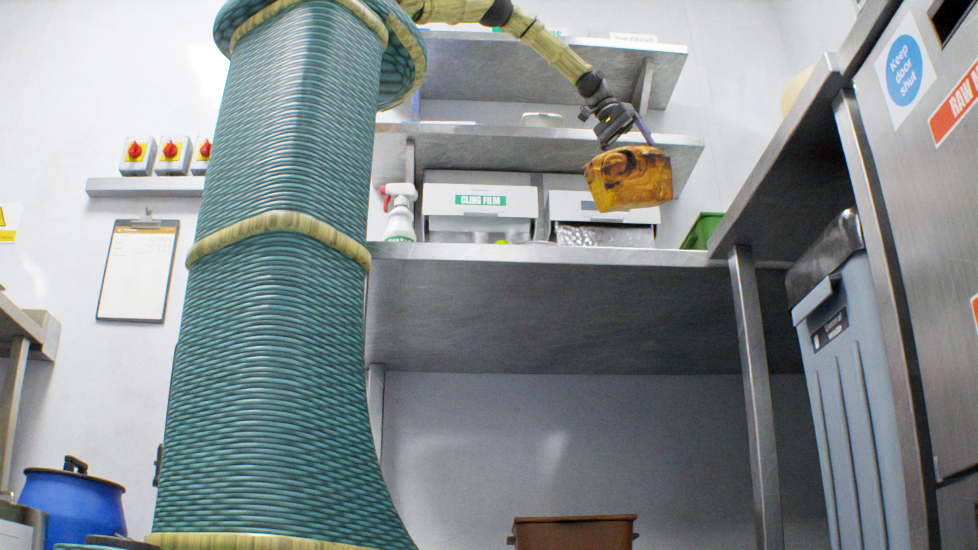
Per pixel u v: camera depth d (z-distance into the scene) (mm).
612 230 2123
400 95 1612
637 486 2067
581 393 2167
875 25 880
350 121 1253
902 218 854
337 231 1154
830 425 1162
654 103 2541
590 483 2065
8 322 1861
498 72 2409
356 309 1166
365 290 1531
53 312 2154
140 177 2303
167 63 2551
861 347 1076
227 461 974
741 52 2724
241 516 929
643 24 2741
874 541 1002
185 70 2541
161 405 2070
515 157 2231
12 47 2566
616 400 2164
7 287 2175
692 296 1694
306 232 1110
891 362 900
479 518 2010
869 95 925
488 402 2141
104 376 2089
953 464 722
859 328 1083
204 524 953
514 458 2081
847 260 1120
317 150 1172
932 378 779
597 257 1557
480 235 2199
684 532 2021
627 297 1697
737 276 1469
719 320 1824
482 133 2132
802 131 1145
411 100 2370
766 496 1294
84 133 2418
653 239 2120
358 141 1260
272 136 1177
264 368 1014
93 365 2099
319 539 951
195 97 2496
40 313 2031
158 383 2095
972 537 670
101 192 2291
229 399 1014
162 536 982
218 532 933
